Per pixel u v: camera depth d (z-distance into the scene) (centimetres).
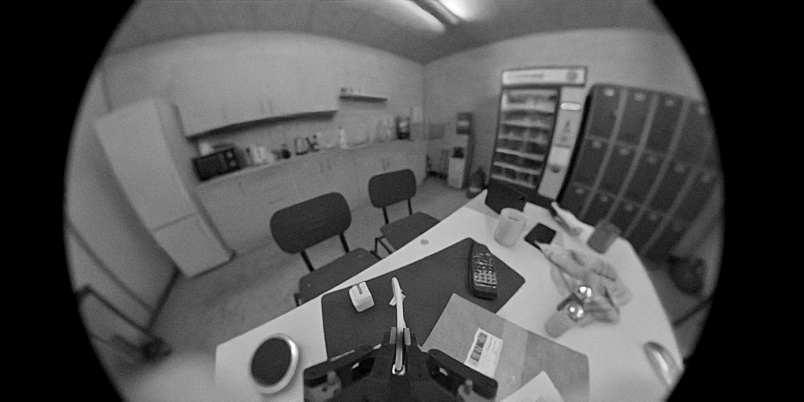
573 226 34.7
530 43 111.0
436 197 243.9
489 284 26.3
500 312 22.9
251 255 131.1
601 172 90.0
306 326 22.5
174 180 65.2
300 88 130.6
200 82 65.6
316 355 18.2
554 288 24.0
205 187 86.5
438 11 95.8
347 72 177.3
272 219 53.9
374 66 196.5
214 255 103.4
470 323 21.8
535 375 12.0
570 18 54.8
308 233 64.9
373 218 194.3
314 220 66.0
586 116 92.0
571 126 87.4
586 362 10.1
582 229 32.6
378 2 90.9
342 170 180.4
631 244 72.3
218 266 111.1
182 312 59.1
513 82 111.8
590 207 107.3
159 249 72.6
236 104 96.6
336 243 151.9
